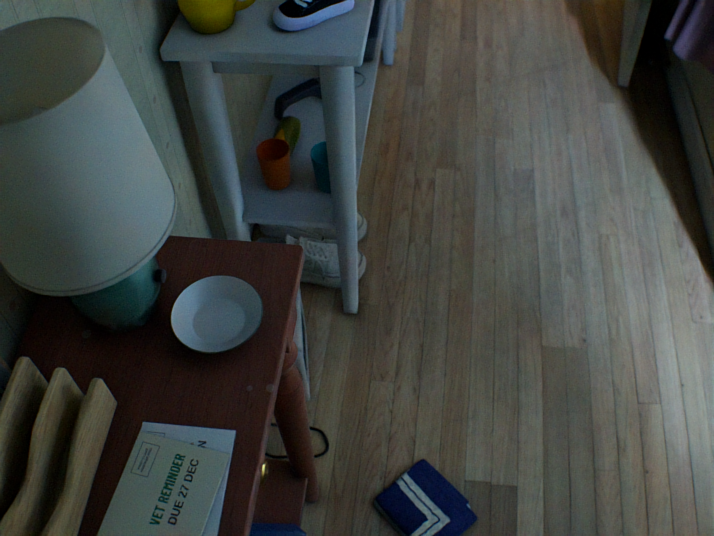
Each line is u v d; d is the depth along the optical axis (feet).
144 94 3.917
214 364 2.665
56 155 1.878
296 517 4.342
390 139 7.241
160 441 2.449
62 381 2.376
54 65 2.240
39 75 2.253
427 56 8.104
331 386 5.538
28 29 2.095
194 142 4.858
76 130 1.880
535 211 6.612
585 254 6.288
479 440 5.230
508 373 5.572
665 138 7.220
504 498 4.944
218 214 5.578
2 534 1.996
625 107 7.528
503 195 6.740
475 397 5.452
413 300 6.022
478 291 6.065
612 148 7.126
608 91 7.701
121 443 2.465
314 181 5.387
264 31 3.989
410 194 6.767
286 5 3.956
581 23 8.531
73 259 2.126
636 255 6.268
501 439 5.229
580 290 6.047
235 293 2.809
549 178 6.871
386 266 6.248
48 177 1.907
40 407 2.271
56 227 2.028
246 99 6.100
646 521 4.785
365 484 5.039
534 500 4.926
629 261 6.228
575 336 5.765
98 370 2.651
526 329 5.819
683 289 6.024
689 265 6.186
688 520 4.767
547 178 6.871
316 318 5.930
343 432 5.296
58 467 2.361
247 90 6.104
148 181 2.220
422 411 5.391
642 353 5.644
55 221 2.012
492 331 5.816
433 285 6.113
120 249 2.197
